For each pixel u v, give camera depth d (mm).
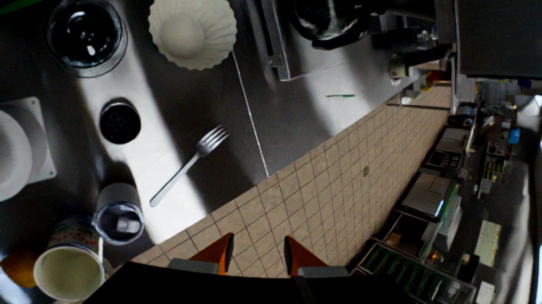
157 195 376
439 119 5250
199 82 398
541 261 1988
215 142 440
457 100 2256
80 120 283
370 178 2878
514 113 5256
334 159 2247
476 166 4813
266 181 1725
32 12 207
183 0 313
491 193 3847
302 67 490
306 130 598
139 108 339
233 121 457
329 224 2423
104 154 314
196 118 407
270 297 71
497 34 166
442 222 3302
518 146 4196
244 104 467
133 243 360
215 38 368
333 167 2260
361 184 2737
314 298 63
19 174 188
